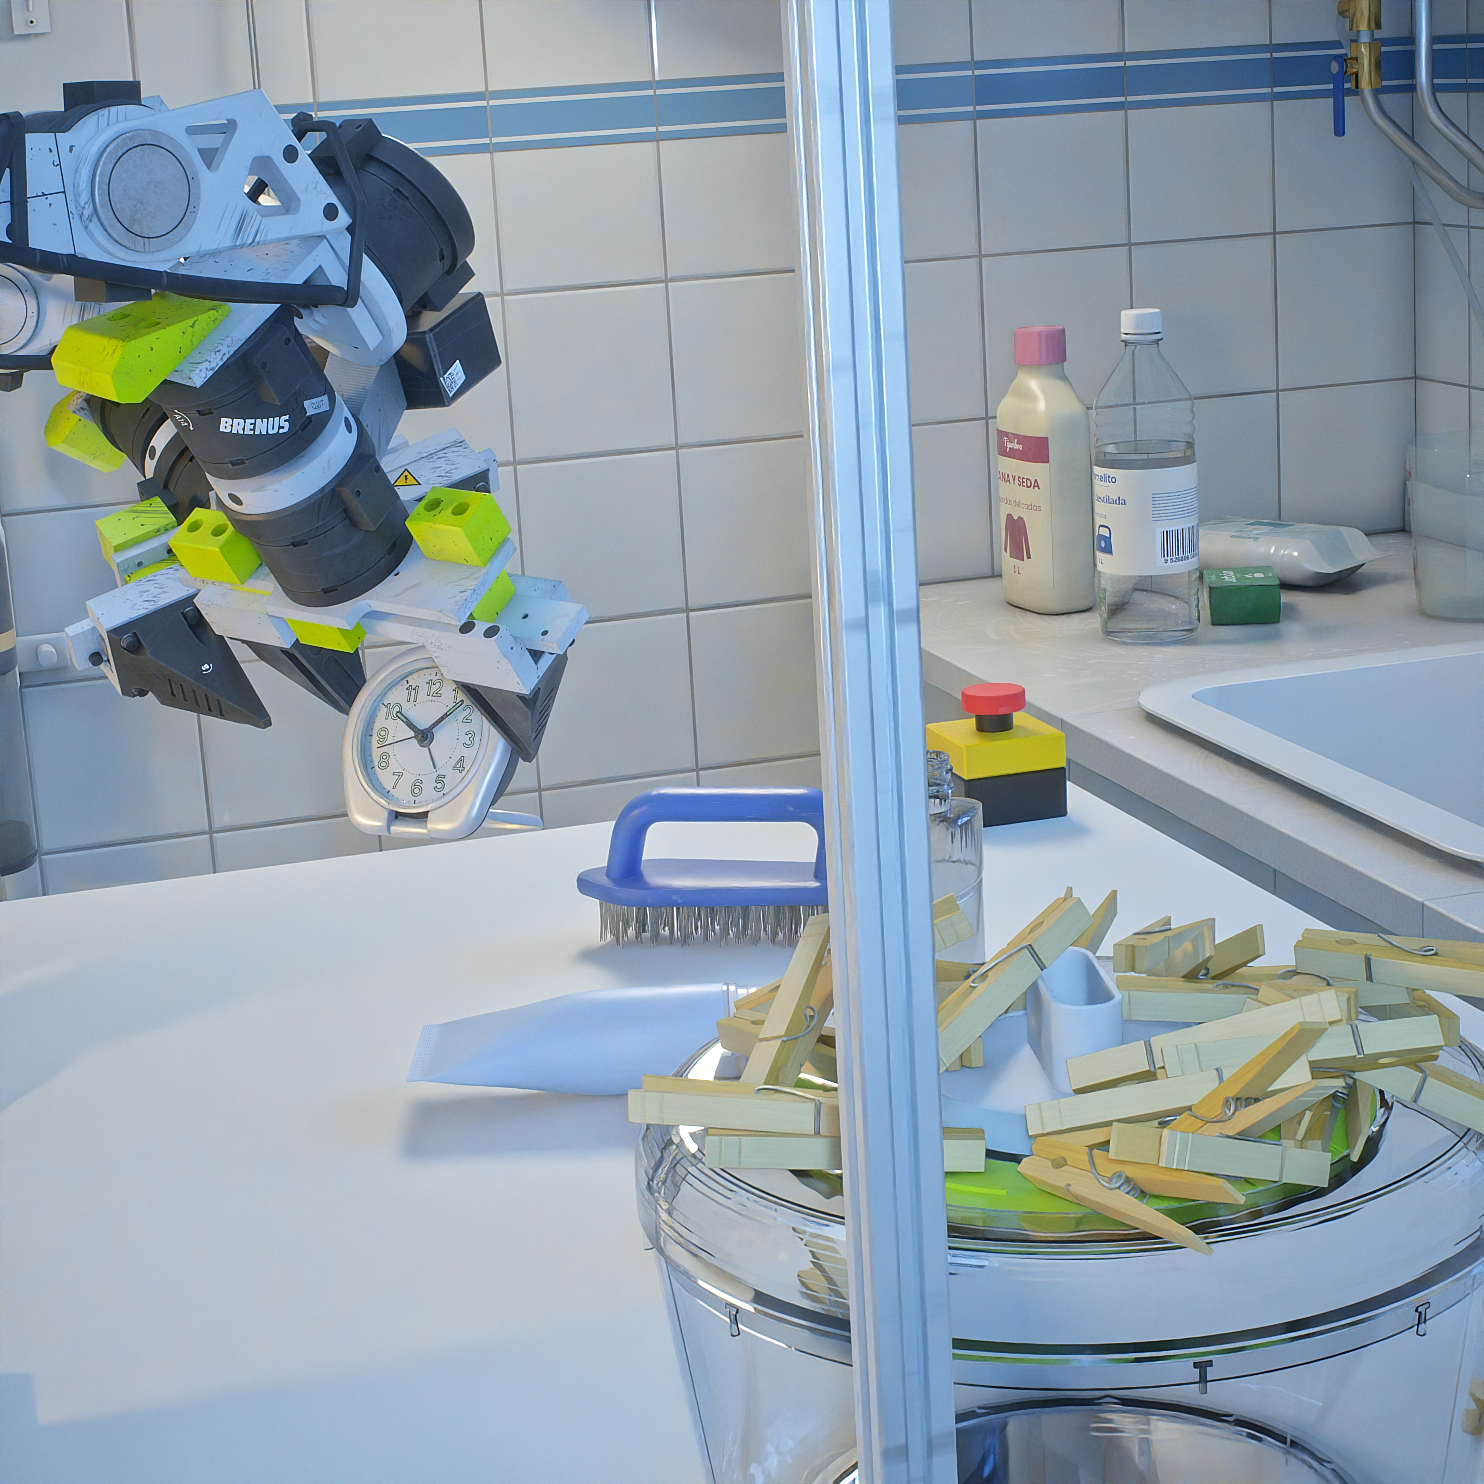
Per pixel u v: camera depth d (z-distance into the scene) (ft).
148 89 7.885
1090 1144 2.740
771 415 8.593
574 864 5.764
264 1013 4.954
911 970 2.215
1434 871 5.572
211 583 3.836
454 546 3.525
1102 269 8.799
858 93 2.074
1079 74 8.645
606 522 8.515
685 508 8.576
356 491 3.475
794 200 2.117
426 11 8.057
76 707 8.180
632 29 8.234
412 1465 3.307
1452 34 8.707
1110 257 8.798
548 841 5.946
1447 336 8.963
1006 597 8.444
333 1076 4.621
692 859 5.299
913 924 2.207
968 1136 2.773
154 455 4.157
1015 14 8.551
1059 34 8.603
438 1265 3.863
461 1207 4.056
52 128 3.182
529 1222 3.990
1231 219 8.887
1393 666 7.184
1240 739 6.504
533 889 5.606
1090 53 8.644
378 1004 4.967
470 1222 4.001
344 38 8.008
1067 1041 2.840
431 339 3.635
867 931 2.197
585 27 8.194
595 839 5.940
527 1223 3.986
